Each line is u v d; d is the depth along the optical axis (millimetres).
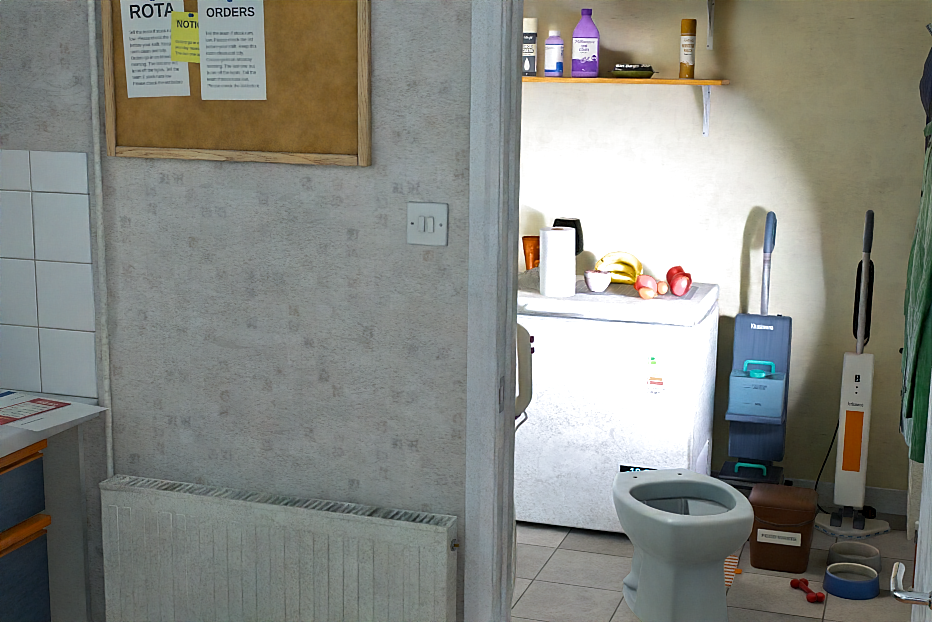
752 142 4956
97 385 2971
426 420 2733
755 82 4913
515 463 4771
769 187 4966
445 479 2744
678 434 4561
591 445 4668
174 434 2932
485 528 2723
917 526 4250
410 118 2626
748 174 4981
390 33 2607
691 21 4804
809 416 5073
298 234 2749
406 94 2619
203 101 2747
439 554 2668
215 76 2726
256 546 2800
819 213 4926
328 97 2658
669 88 5016
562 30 5104
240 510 2797
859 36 4770
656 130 5060
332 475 2826
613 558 4544
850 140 4844
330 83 2651
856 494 4768
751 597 4227
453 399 2706
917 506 4296
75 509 3021
